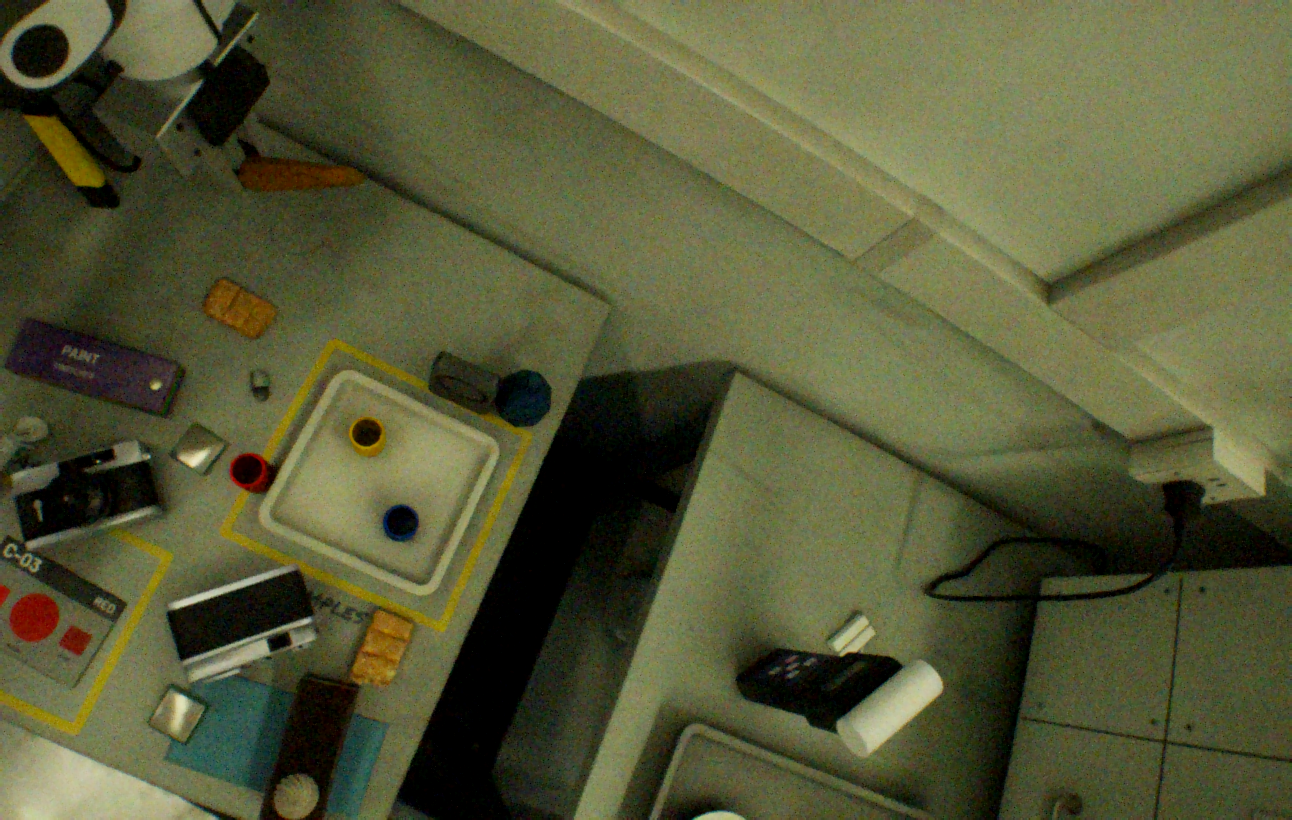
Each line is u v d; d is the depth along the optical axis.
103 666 0.539
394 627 0.616
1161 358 0.553
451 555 0.644
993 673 0.848
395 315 0.706
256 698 0.574
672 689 0.705
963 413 0.762
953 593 0.857
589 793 0.650
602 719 0.694
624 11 0.450
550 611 1.459
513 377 0.668
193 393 0.620
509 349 0.739
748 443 0.810
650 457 1.046
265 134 0.706
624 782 0.664
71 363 0.568
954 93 0.417
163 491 0.591
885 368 0.740
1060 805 0.674
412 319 0.711
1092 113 0.389
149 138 0.452
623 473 1.169
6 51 0.306
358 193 0.725
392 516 0.652
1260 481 0.570
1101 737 0.698
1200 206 0.412
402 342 0.702
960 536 0.884
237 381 0.637
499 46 0.490
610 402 1.144
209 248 0.657
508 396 0.663
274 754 0.566
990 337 0.584
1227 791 0.556
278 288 0.672
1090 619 0.783
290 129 0.737
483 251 0.758
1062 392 0.613
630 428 1.224
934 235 0.501
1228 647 0.618
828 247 0.599
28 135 0.582
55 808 0.637
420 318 0.715
